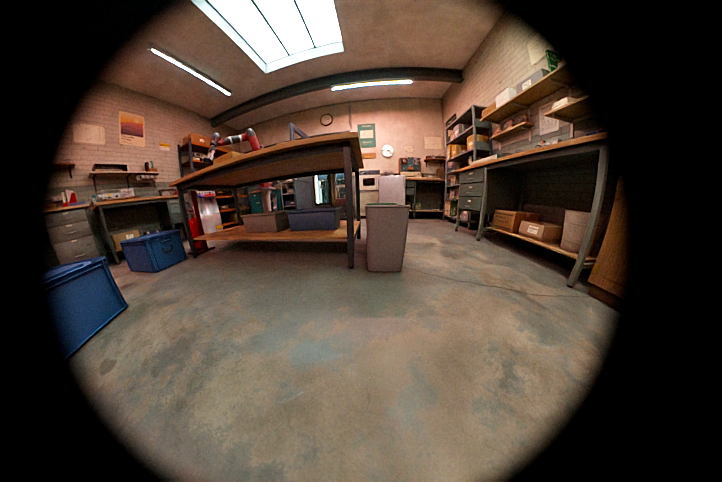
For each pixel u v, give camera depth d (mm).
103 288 403
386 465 150
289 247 1518
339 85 2127
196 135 2212
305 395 295
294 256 1260
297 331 506
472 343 369
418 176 2937
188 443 149
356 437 204
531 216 933
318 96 2692
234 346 425
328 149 786
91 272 353
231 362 366
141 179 1572
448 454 143
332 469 151
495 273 735
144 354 314
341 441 199
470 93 1594
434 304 582
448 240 1461
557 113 494
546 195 866
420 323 496
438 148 2891
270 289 781
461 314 498
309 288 784
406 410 243
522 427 129
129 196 1327
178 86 1485
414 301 621
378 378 329
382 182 2511
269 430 212
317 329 515
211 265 1126
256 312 601
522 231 909
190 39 854
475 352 337
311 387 316
